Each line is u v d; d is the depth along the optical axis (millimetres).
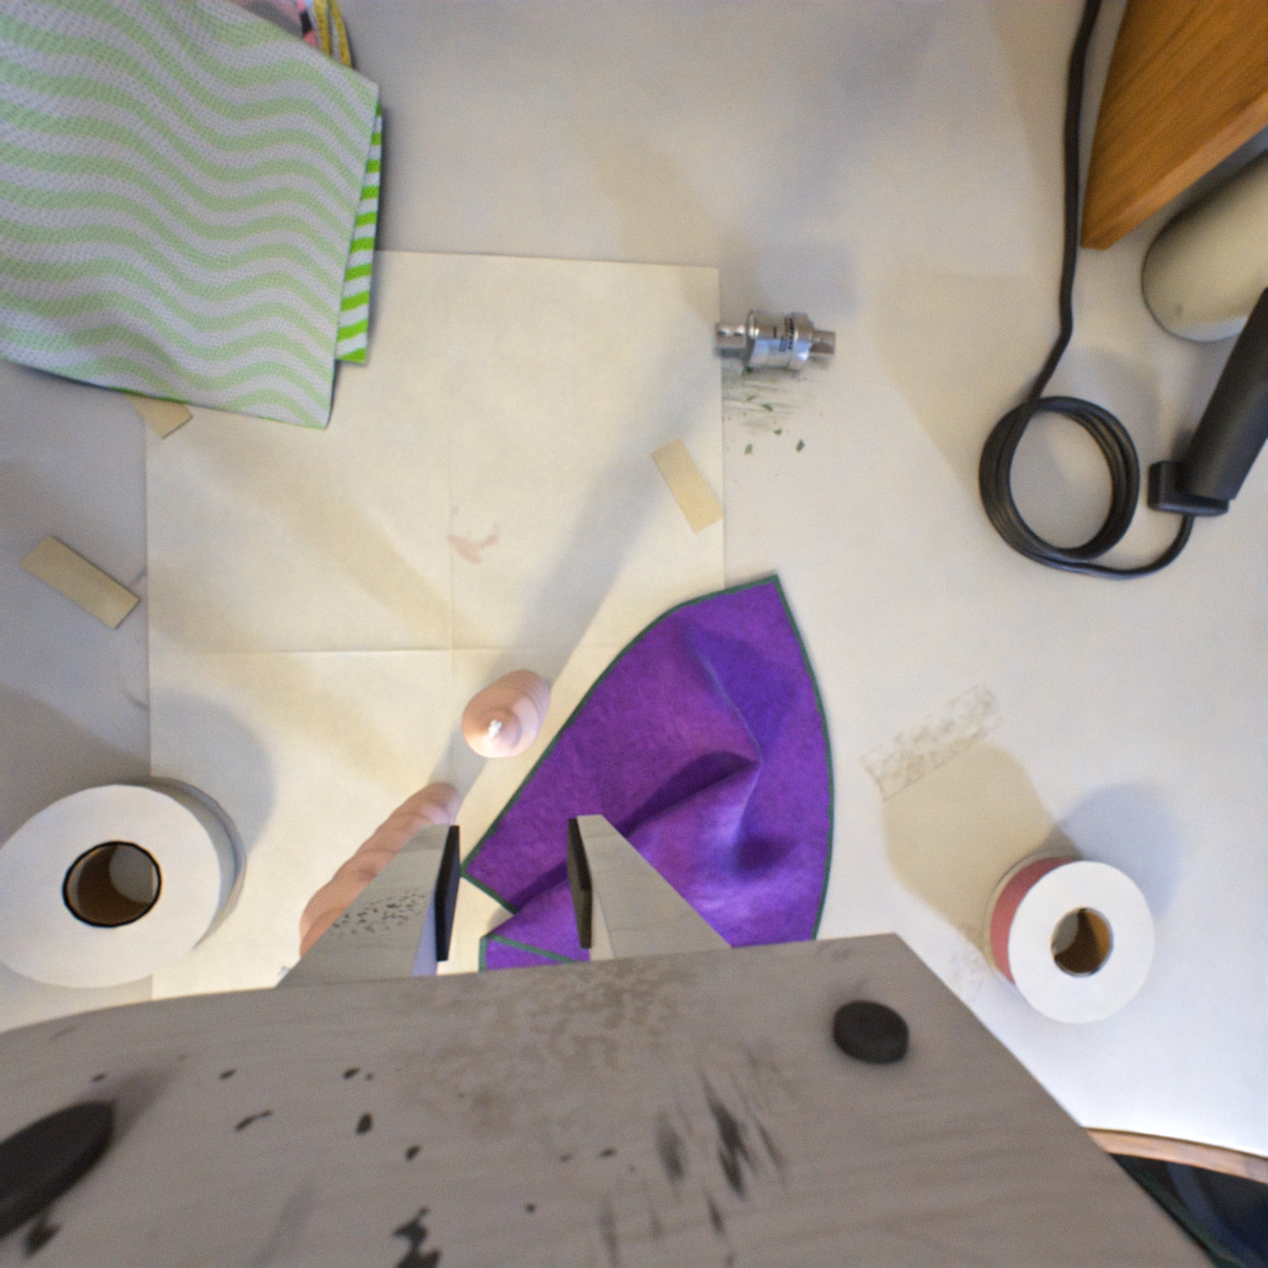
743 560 408
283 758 372
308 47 351
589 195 397
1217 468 412
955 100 428
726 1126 51
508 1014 62
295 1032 59
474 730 193
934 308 425
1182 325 435
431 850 137
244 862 369
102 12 344
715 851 383
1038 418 434
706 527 404
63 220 338
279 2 355
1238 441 405
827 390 415
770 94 412
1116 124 423
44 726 357
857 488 418
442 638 384
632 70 401
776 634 408
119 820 337
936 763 423
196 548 367
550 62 394
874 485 419
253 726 370
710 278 405
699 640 400
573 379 394
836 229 417
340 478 377
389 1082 54
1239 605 453
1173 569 447
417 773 381
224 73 349
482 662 386
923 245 425
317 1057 56
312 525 375
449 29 387
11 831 355
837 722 415
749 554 408
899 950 73
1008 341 432
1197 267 410
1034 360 434
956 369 427
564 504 393
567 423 394
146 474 363
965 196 429
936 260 426
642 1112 52
